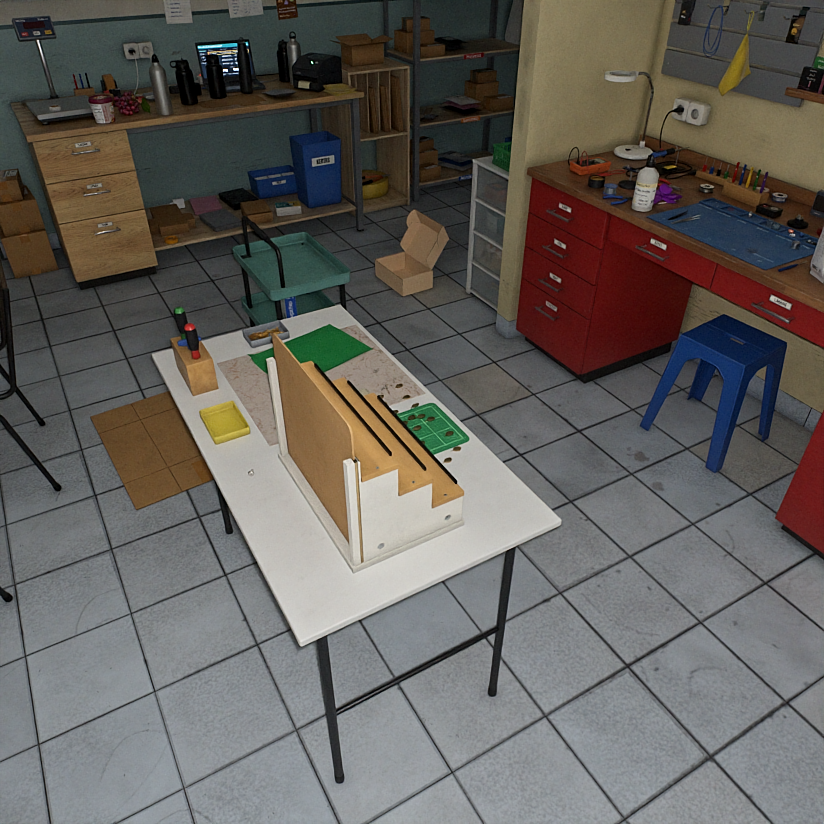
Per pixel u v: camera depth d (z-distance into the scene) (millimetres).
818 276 2075
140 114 3601
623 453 2743
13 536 2393
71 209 3565
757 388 3019
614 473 2650
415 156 4755
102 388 3100
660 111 3025
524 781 1736
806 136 2511
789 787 1724
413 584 1332
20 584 2228
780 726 1850
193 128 4344
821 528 2211
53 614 2136
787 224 2414
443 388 3100
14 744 1811
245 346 2023
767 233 2351
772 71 2533
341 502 1348
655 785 1728
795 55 2442
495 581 2237
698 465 2686
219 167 4550
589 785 1728
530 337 3284
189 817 1669
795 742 1815
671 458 2719
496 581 2237
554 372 3202
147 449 2754
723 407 2544
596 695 1921
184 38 4059
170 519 2457
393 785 1728
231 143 4508
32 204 3852
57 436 2829
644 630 2089
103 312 3656
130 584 2228
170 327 3531
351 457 1206
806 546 2351
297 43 4021
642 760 1778
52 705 1898
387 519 1323
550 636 2072
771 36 2507
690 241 2306
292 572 1355
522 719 1866
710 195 2650
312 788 1723
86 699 1912
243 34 4205
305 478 1544
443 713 1879
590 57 2807
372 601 1300
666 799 1702
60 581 2237
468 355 3319
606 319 2947
